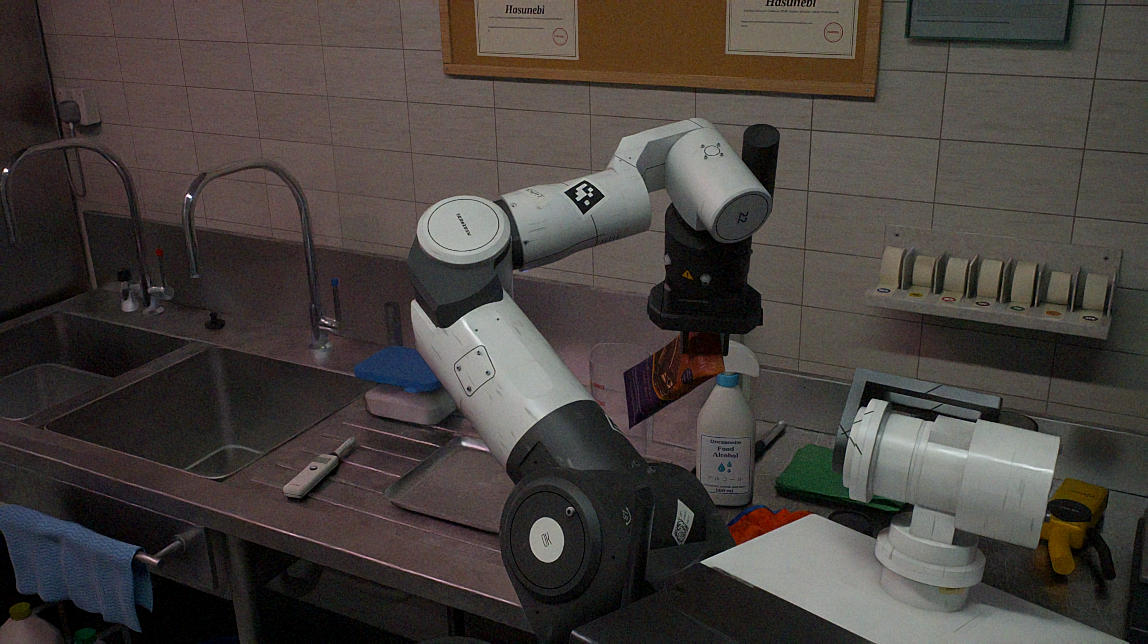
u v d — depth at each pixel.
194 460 2.315
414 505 1.629
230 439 2.385
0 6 2.408
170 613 2.877
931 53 1.594
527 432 0.800
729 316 1.135
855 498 0.645
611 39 1.822
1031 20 1.503
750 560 0.671
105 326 2.479
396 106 2.096
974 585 0.669
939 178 1.648
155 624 2.834
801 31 1.664
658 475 0.797
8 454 1.904
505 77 1.957
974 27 1.541
